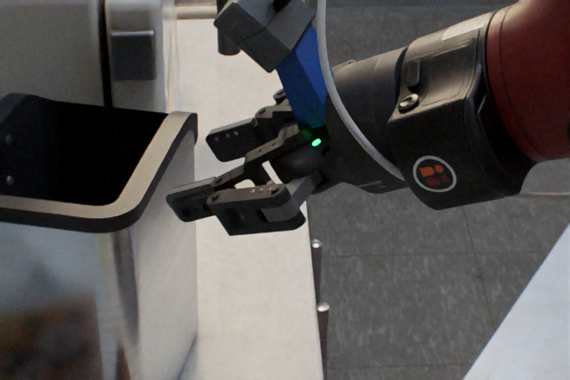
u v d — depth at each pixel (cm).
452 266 256.6
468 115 67.6
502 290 251.0
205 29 143.3
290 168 77.0
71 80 98.6
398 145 70.0
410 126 69.5
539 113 68.2
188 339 101.2
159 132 88.3
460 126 67.8
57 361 86.9
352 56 320.4
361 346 238.3
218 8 122.0
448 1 343.3
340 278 253.5
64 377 87.6
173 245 92.5
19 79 98.3
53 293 83.6
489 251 260.5
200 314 106.2
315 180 76.7
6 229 81.3
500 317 244.9
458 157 68.5
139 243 83.3
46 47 97.0
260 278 109.9
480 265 257.0
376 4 341.6
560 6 67.0
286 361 101.9
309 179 76.4
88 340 85.3
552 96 67.5
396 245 261.7
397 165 74.2
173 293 94.3
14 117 91.1
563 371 119.7
